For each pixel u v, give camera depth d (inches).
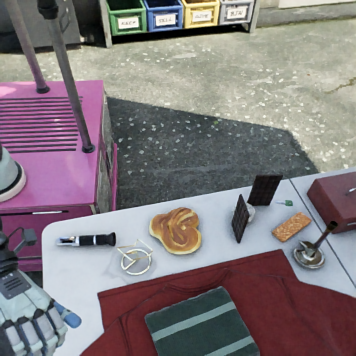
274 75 107.46
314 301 33.84
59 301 33.47
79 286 34.47
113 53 113.03
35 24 103.20
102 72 106.16
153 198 76.47
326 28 127.13
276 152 86.43
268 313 32.92
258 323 32.26
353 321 32.77
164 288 34.20
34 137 53.77
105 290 34.05
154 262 36.32
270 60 112.75
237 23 119.72
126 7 122.83
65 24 105.35
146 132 89.79
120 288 34.22
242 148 87.01
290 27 126.95
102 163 56.21
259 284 34.70
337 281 35.52
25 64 107.71
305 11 135.48
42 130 54.86
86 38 118.06
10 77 103.27
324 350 30.65
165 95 99.77
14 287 17.82
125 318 32.25
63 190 47.46
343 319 32.94
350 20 131.57
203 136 89.40
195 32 123.02
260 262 36.45
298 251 37.13
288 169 82.94
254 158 84.94
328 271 36.20
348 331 32.23
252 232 38.95
